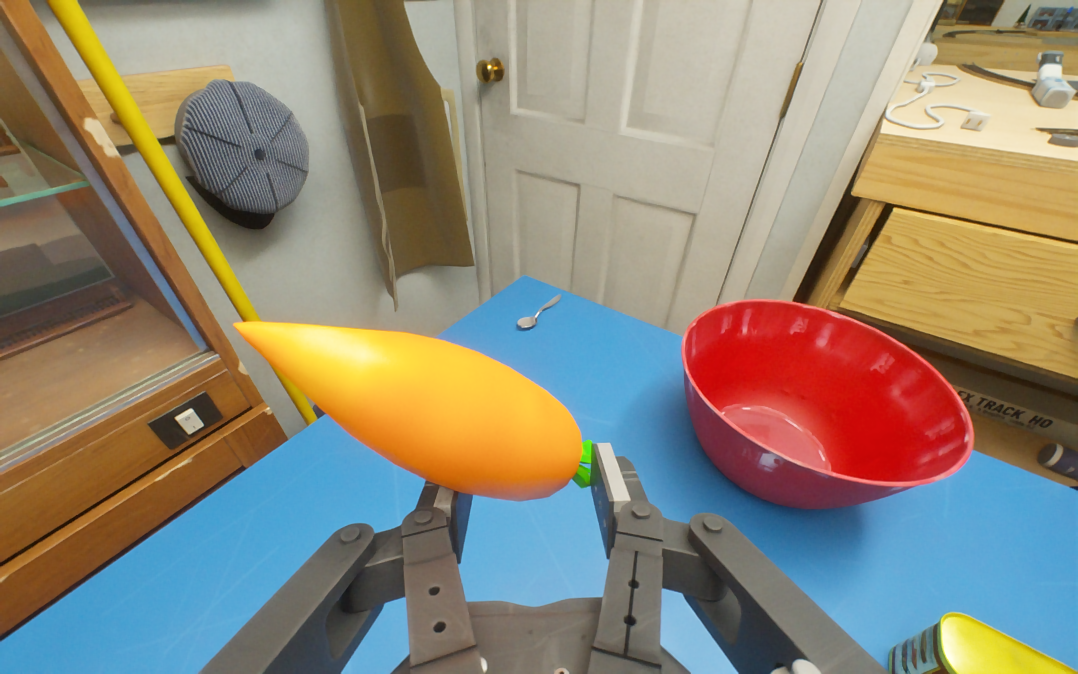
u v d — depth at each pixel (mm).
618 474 142
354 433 105
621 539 113
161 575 444
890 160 599
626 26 916
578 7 954
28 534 484
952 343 675
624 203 1146
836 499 413
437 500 131
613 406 631
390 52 961
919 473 433
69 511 509
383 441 105
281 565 453
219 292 897
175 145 749
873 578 453
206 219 829
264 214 890
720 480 540
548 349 726
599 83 1010
